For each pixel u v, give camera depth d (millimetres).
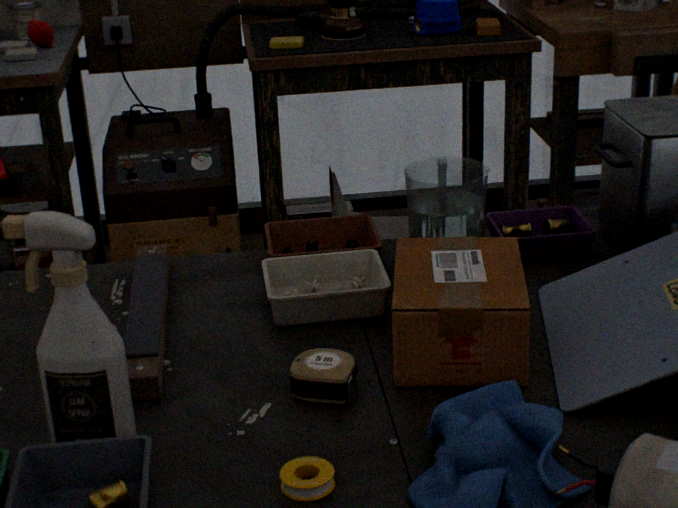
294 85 2969
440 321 1191
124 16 3396
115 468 1063
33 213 1039
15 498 981
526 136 3095
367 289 1364
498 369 1210
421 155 4130
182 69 3895
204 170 3139
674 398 1183
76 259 1048
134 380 1214
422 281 1252
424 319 1192
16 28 3240
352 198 4101
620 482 878
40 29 3093
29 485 1038
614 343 1232
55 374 1074
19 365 1313
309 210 3639
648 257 1372
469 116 3634
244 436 1151
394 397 1210
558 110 3081
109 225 3127
